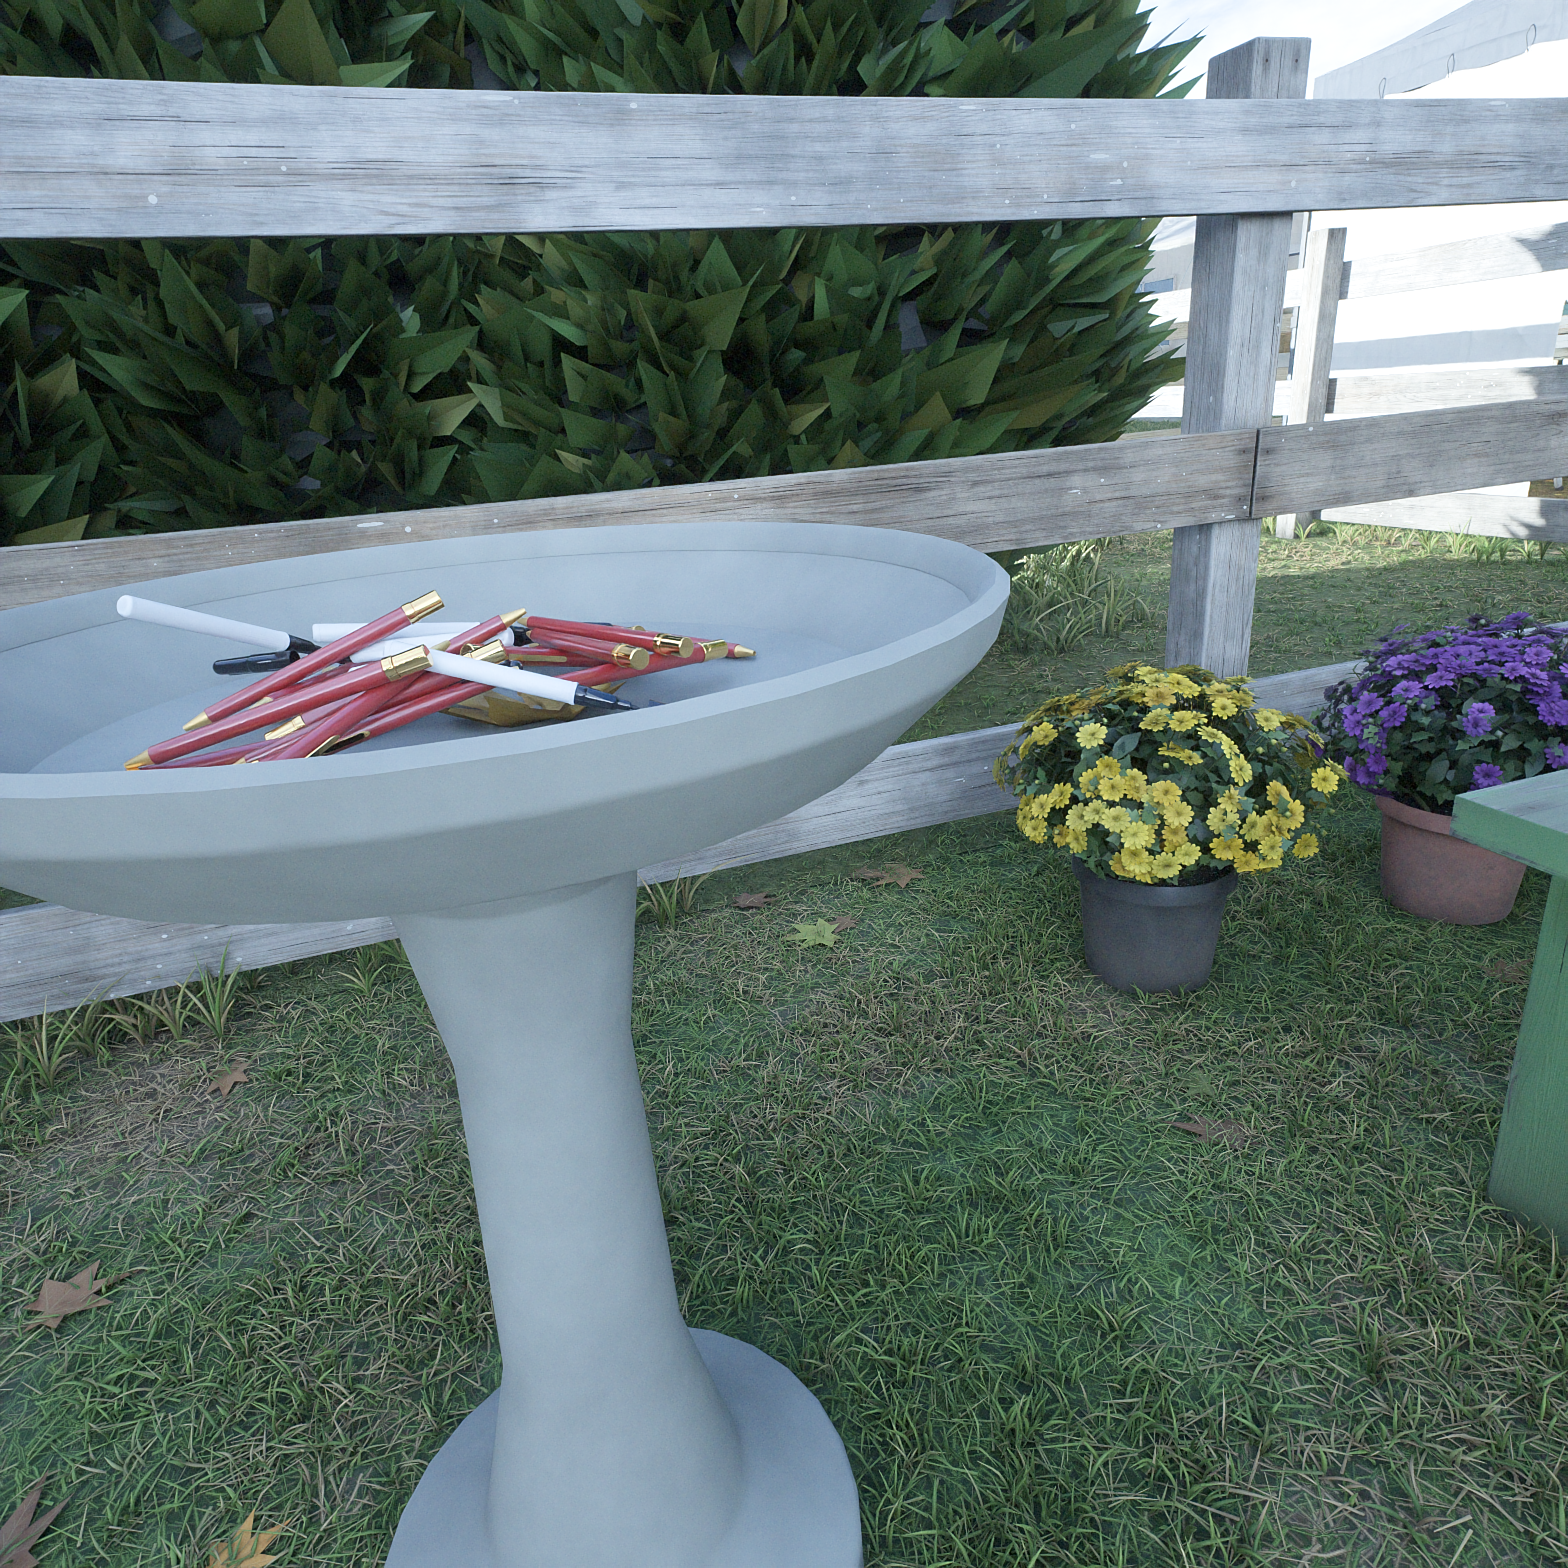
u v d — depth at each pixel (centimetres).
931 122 133.4
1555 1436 75.3
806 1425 75.0
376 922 141.5
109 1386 87.2
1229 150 148.2
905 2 191.9
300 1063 129.3
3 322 203.3
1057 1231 93.5
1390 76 510.2
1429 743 133.4
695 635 63.6
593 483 196.4
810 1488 70.2
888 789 162.2
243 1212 104.8
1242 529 172.3
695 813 31.6
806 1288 91.5
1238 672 181.5
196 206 111.1
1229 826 111.2
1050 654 291.6
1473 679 129.2
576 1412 59.4
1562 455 187.4
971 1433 77.4
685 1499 62.7
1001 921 151.0
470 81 212.8
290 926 137.8
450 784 26.2
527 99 118.0
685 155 125.0
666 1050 125.1
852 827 162.2
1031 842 174.6
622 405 210.1
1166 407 518.8
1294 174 152.7
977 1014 128.4
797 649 58.0
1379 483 175.7
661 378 200.9
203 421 210.5
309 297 190.8
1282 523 450.4
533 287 214.8
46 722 49.3
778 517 142.7
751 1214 100.7
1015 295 211.1
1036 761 134.2
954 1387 81.7
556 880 32.3
